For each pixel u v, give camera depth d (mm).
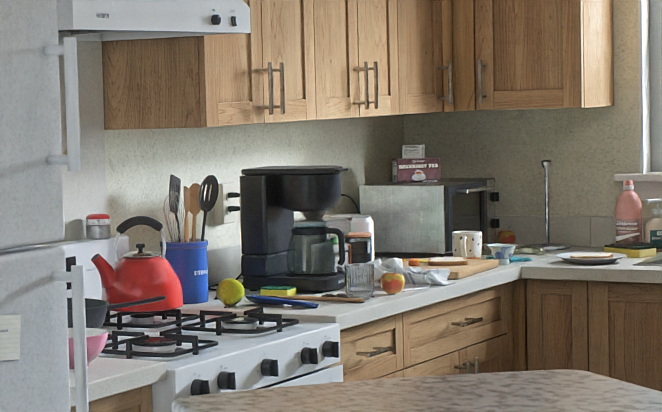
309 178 4624
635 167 5562
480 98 5483
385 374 4473
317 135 5493
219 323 4002
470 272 4920
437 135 5946
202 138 4919
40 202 3003
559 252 5507
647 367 4989
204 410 2660
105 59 4489
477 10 5512
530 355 5183
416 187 5463
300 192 4634
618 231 5455
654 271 4915
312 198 4627
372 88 5115
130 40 4440
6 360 2929
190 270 4478
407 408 2617
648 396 2645
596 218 5628
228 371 3717
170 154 4781
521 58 5448
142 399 3534
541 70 5413
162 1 3911
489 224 5686
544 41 5401
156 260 4194
